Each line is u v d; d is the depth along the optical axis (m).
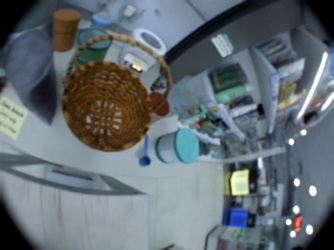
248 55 0.391
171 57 0.434
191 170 1.819
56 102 0.154
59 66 0.165
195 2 0.219
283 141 0.994
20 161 0.133
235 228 1.553
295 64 0.173
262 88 0.478
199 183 1.883
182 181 1.589
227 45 0.298
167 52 0.446
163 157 0.307
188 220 1.400
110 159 0.229
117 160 0.241
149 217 1.013
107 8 0.211
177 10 0.258
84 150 0.190
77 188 0.153
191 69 0.433
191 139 0.315
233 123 0.610
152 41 0.311
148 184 1.182
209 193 2.046
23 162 0.149
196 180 1.843
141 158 0.274
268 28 0.175
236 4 0.185
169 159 0.297
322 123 0.728
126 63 0.262
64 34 0.125
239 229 1.454
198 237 1.401
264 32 0.197
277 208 2.530
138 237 0.165
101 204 0.152
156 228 0.999
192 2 0.221
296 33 0.139
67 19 0.096
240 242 1.050
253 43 0.256
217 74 0.464
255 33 0.216
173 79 0.496
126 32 0.332
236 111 0.518
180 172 1.617
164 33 0.358
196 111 0.619
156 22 0.308
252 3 0.150
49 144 0.132
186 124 0.660
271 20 0.143
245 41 0.261
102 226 0.130
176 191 1.442
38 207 0.058
